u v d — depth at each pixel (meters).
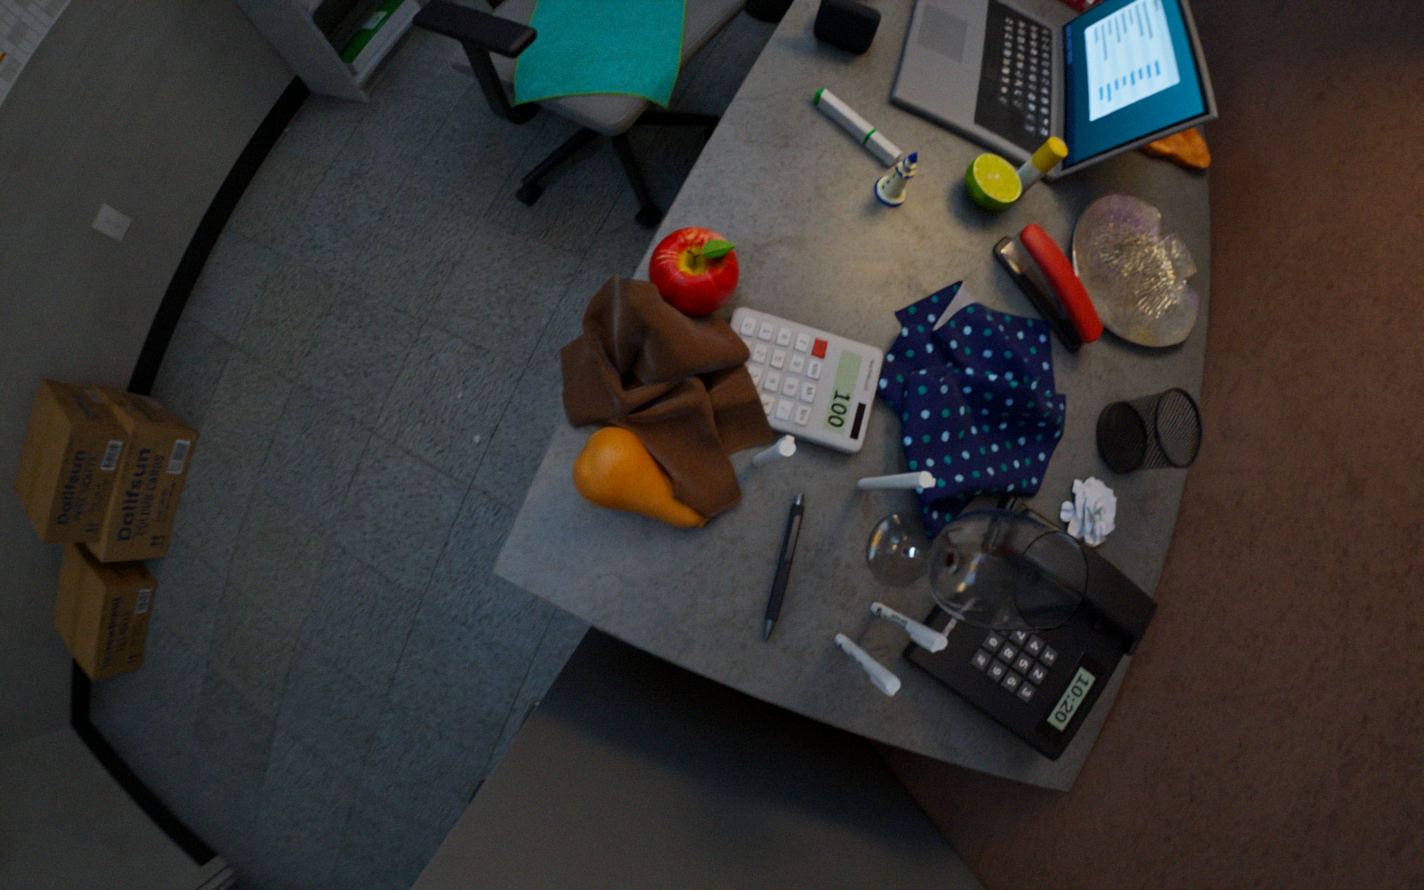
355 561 1.184
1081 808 0.423
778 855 0.459
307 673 1.150
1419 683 0.118
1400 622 0.157
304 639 1.159
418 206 1.280
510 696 1.157
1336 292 0.294
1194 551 0.442
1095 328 0.459
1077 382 0.498
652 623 0.471
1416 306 0.182
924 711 0.463
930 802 0.691
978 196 0.485
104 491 0.903
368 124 1.311
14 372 0.694
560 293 1.255
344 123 1.313
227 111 1.068
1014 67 0.525
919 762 0.782
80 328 0.883
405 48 1.340
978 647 0.437
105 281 0.919
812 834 0.526
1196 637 0.391
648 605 0.473
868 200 0.515
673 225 0.509
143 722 1.106
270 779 1.109
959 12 0.534
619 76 0.816
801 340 0.480
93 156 0.716
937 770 0.724
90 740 1.022
